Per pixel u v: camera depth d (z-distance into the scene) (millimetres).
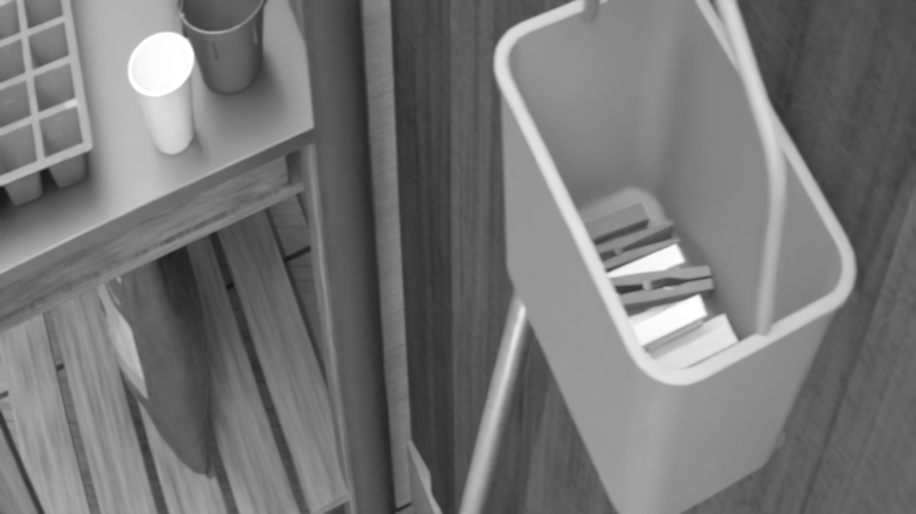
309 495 1902
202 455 1880
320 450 1937
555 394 1274
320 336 2288
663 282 709
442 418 1792
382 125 1553
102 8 1437
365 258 1211
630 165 740
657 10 668
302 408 1966
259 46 1377
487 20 1162
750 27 731
